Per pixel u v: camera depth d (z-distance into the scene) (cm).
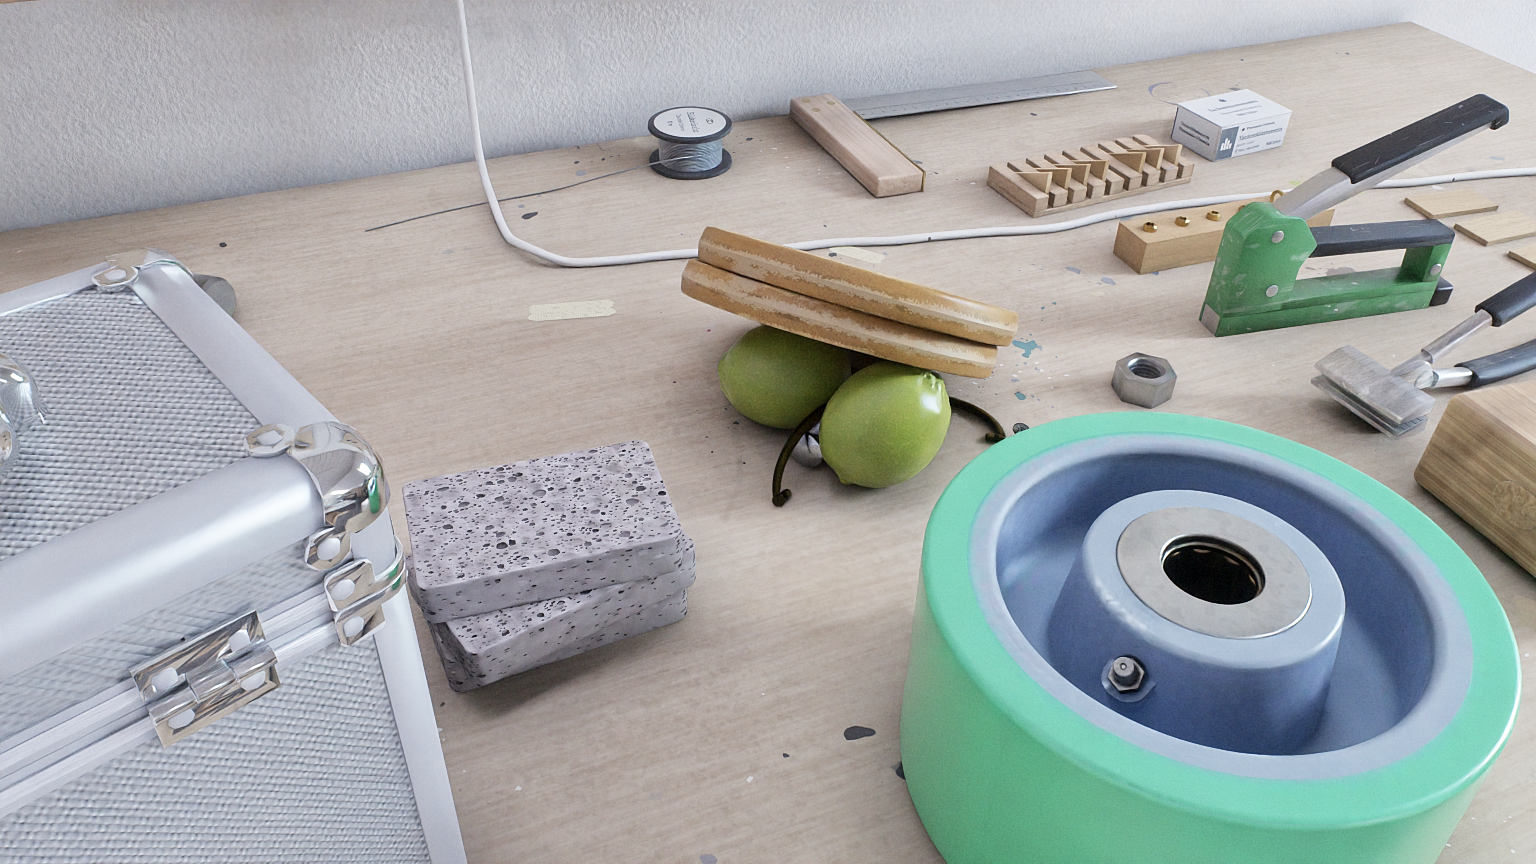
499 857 45.8
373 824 36.7
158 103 83.1
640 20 93.2
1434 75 112.2
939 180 92.4
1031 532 49.4
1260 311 75.3
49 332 34.2
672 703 51.8
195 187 87.2
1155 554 43.4
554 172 91.9
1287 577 42.7
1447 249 76.4
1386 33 121.0
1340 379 67.6
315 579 30.9
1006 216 88.0
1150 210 88.6
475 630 49.5
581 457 55.3
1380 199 91.6
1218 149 95.5
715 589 57.3
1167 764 36.8
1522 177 95.3
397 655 34.0
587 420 67.4
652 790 48.3
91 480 29.2
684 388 70.1
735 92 99.9
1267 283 74.1
